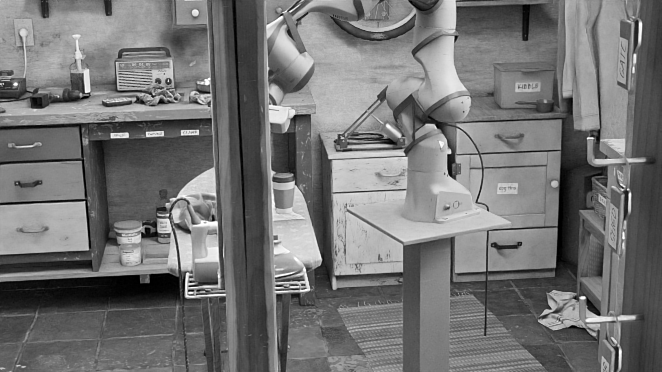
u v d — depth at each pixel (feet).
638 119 2.636
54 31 16.025
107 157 16.613
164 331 14.825
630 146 2.822
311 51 16.484
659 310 2.560
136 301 15.860
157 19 16.126
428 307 10.426
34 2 15.885
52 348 14.366
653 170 2.559
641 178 2.634
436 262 10.338
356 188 15.699
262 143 7.010
